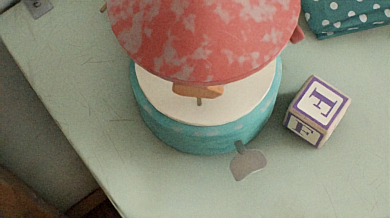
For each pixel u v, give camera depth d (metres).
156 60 0.326
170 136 0.438
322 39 0.504
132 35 0.332
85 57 0.507
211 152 0.454
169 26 0.322
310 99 0.440
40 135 0.799
